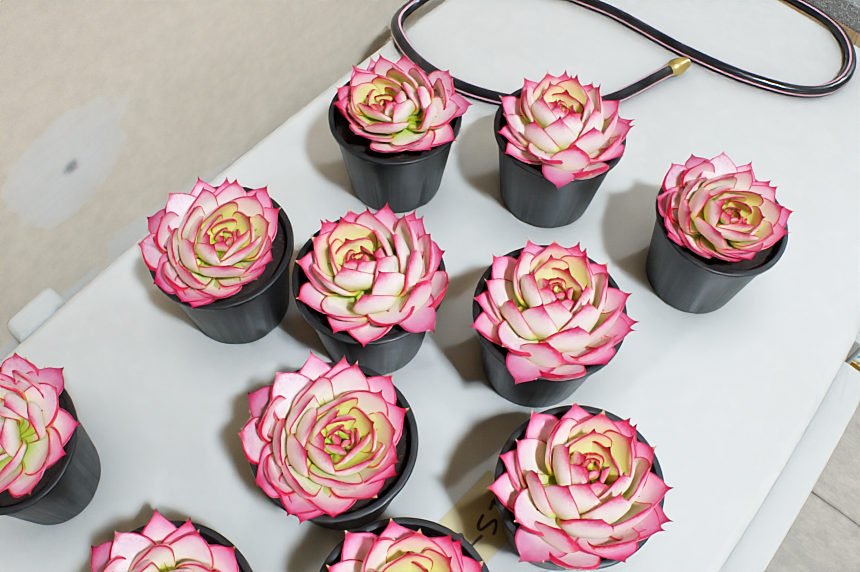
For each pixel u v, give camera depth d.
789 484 0.645
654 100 0.847
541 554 0.500
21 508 0.499
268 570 0.580
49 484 0.510
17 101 0.635
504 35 0.890
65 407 0.552
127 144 0.788
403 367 0.673
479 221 0.753
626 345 0.691
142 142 0.805
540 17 0.910
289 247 0.617
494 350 0.577
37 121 0.668
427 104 0.674
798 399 0.668
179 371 0.662
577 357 0.573
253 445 0.531
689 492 0.623
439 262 0.609
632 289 0.721
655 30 0.887
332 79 1.026
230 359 0.670
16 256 0.744
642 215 0.765
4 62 0.598
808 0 1.026
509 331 0.579
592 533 0.492
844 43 0.907
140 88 0.755
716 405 0.664
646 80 0.841
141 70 0.740
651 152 0.807
